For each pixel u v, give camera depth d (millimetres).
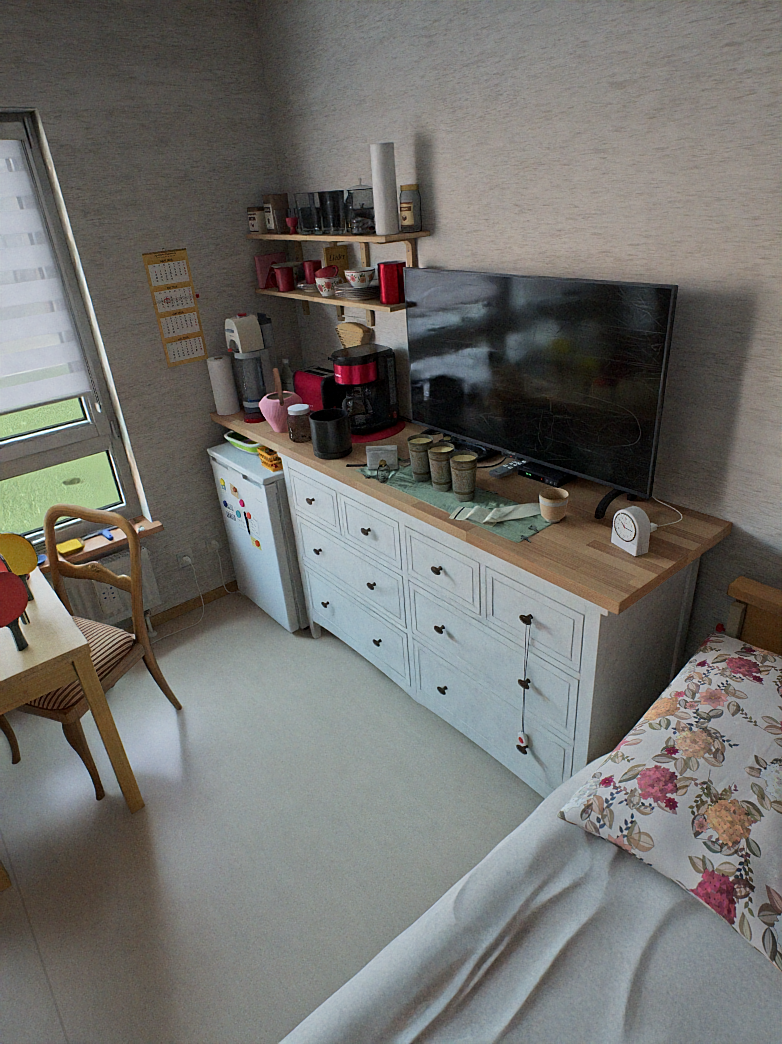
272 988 1762
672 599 1901
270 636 3150
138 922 1950
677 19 1519
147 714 2734
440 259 2365
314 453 2505
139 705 2786
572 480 2160
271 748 2519
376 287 2528
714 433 1795
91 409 2868
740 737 1319
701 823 1203
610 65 1671
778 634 1721
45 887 2071
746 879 1124
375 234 2371
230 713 2704
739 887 1122
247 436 2870
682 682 1498
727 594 1791
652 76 1603
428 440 2212
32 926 1962
